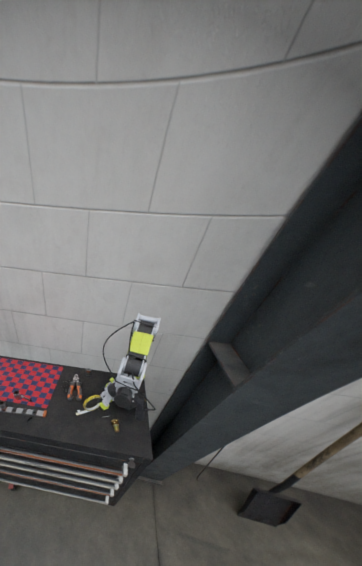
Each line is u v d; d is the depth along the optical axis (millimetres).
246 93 454
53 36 458
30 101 514
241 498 1471
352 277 446
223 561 1207
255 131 479
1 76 503
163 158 524
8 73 498
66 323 939
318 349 437
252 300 672
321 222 527
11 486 1325
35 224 681
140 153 526
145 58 449
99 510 1356
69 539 1232
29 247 737
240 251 619
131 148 524
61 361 1131
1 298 919
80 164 561
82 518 1317
